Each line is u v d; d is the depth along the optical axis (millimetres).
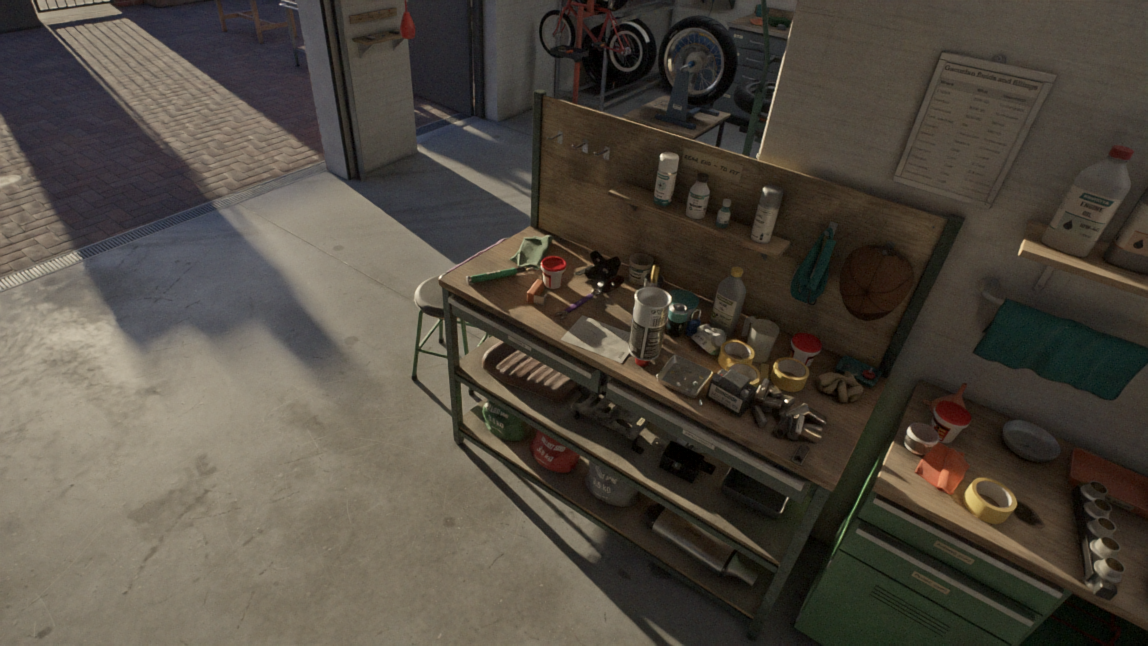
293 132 5360
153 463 2553
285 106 5843
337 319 3365
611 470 2134
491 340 2608
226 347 3139
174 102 5793
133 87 6057
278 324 3305
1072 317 1564
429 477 2578
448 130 5555
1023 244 1419
